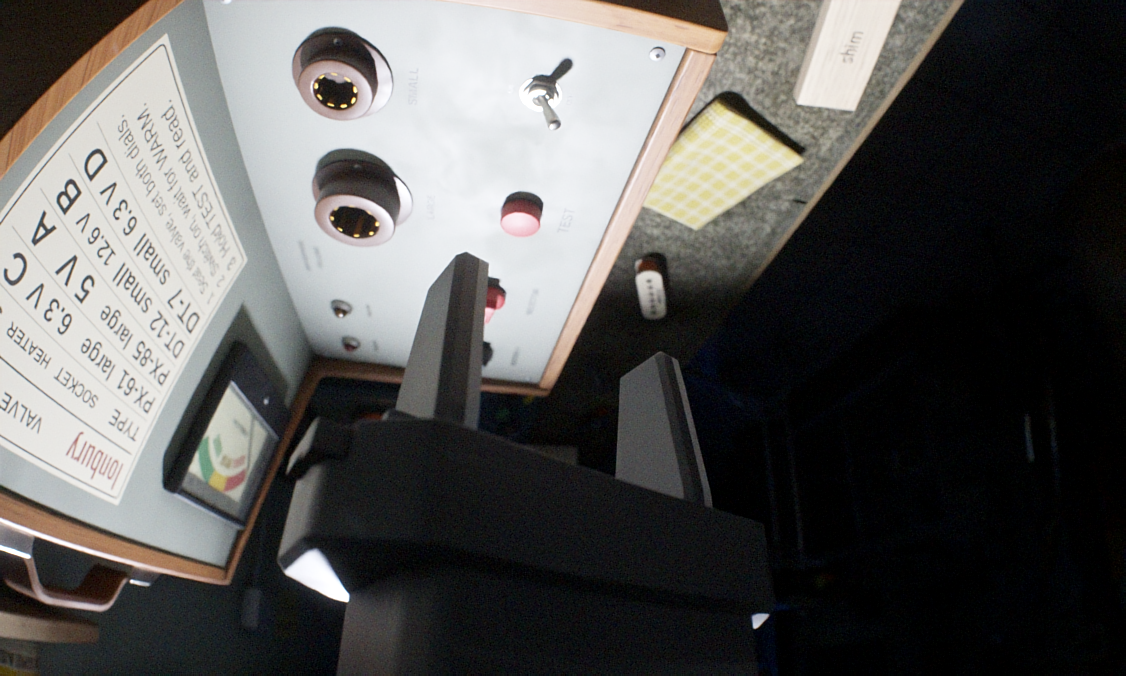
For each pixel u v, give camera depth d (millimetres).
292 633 1005
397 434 91
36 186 119
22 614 202
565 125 235
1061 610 3010
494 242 309
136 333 198
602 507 105
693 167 361
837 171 372
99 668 364
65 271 145
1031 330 1514
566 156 252
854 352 2301
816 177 374
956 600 4133
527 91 215
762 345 2310
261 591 783
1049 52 965
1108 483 1659
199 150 204
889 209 1528
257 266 297
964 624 3959
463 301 131
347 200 250
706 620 109
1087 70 975
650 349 613
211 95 199
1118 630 1486
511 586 86
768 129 338
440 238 306
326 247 311
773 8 261
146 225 185
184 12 158
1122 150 1124
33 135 106
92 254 157
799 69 295
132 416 207
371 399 508
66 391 158
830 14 249
